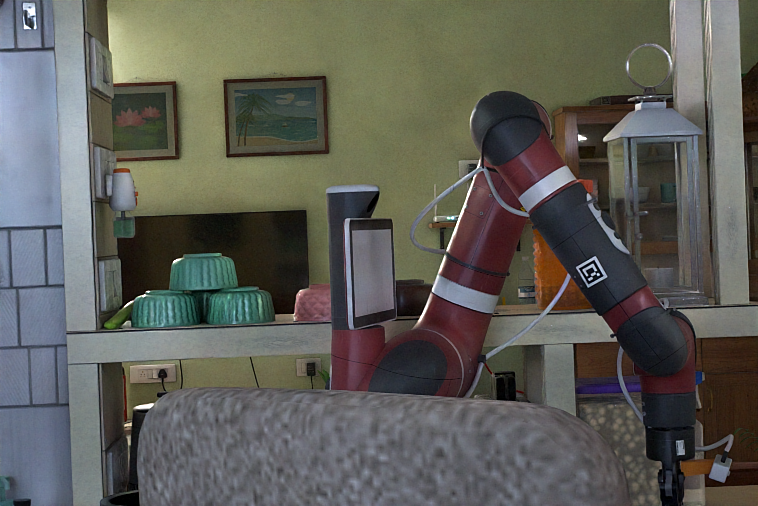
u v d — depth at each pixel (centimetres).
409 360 238.8
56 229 271.5
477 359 257.7
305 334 268.9
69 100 267.3
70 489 271.9
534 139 236.9
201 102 786.0
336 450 76.9
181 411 85.0
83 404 267.8
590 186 277.0
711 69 270.9
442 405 74.3
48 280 271.6
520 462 71.5
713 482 325.9
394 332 269.4
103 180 273.1
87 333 267.9
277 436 79.3
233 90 785.8
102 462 268.9
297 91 786.8
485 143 239.1
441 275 258.4
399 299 275.9
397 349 241.3
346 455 76.5
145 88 784.4
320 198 788.3
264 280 781.0
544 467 71.0
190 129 786.0
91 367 267.8
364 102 788.6
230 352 268.5
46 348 271.6
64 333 271.6
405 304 275.6
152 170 785.6
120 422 289.9
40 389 271.6
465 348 253.9
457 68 789.9
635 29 792.6
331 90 788.0
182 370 787.0
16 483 271.6
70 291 267.6
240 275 780.6
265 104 786.3
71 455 267.9
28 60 271.0
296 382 788.8
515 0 790.5
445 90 789.8
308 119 787.1
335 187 242.7
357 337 241.8
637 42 792.7
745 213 271.1
